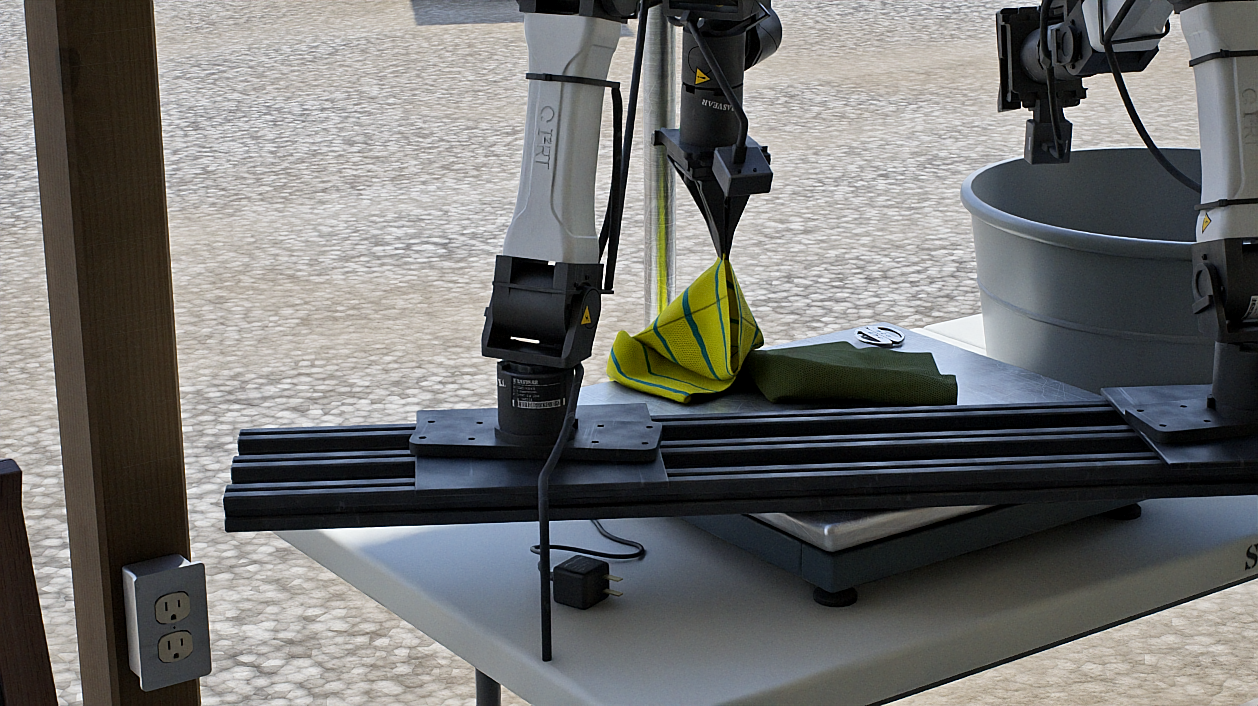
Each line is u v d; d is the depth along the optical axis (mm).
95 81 1990
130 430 2089
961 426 1940
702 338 2106
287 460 1847
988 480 1809
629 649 1764
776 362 2072
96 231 2024
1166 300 2188
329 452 1905
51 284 2088
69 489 2145
